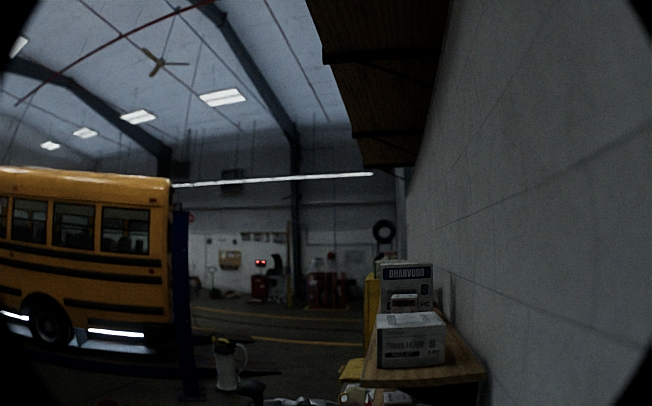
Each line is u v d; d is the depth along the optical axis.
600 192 0.254
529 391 0.372
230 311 8.611
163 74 8.806
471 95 0.779
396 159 3.539
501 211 0.613
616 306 0.206
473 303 0.826
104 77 8.326
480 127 0.732
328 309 9.453
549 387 0.310
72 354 2.812
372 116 2.354
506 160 0.568
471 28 0.667
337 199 12.744
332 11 1.197
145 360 3.457
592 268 0.265
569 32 0.264
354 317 8.219
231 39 7.062
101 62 7.534
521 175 0.496
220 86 9.871
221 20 6.564
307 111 11.747
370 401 1.527
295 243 12.124
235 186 13.562
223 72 9.116
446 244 1.319
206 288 12.943
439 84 1.239
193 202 13.950
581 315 0.274
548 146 0.381
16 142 9.516
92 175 3.482
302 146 13.377
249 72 8.361
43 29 4.697
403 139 2.869
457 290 1.064
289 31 7.533
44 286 2.744
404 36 1.367
